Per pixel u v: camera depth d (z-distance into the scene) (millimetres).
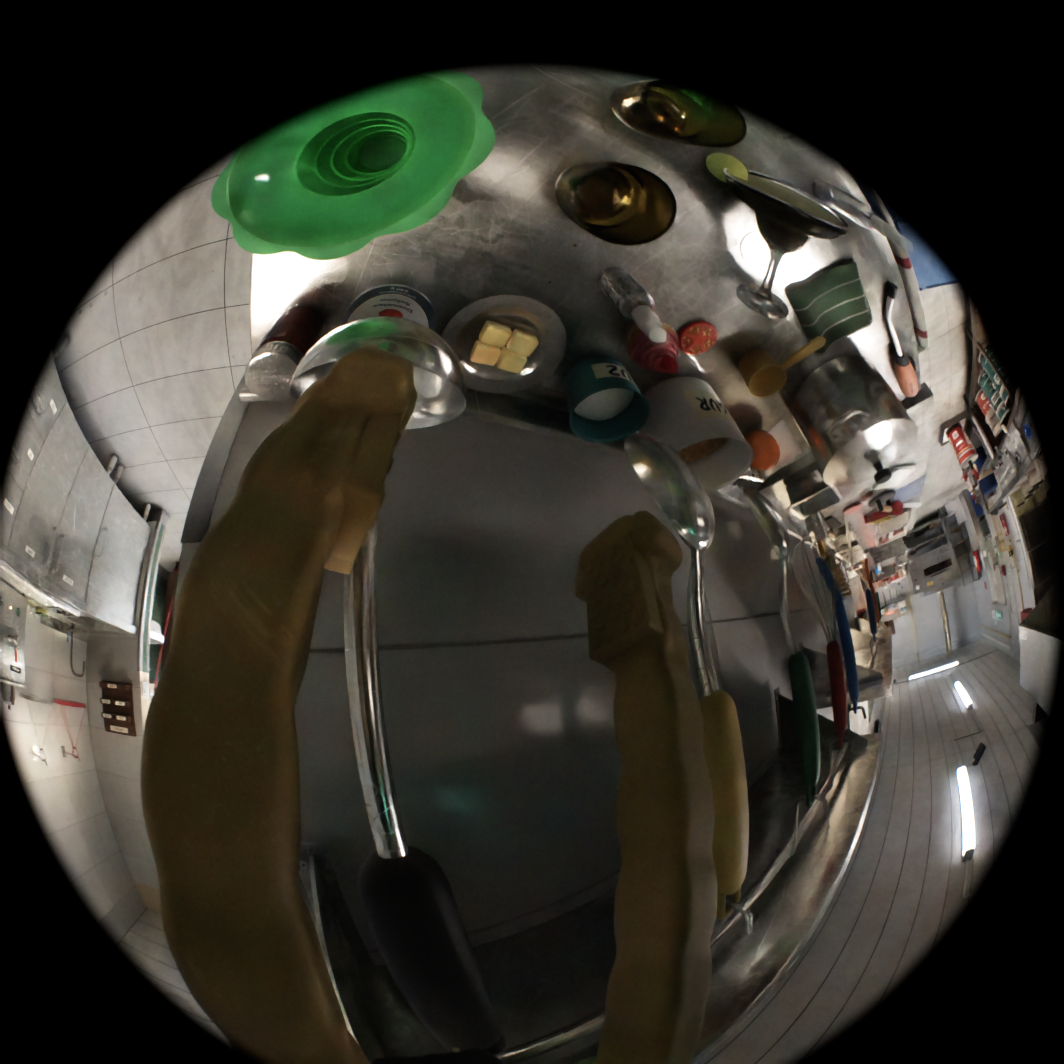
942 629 3046
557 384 385
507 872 255
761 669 564
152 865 567
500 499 369
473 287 231
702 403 349
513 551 358
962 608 2512
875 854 776
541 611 354
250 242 55
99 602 671
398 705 263
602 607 79
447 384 145
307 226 71
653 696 61
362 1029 55
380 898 51
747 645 553
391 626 278
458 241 174
